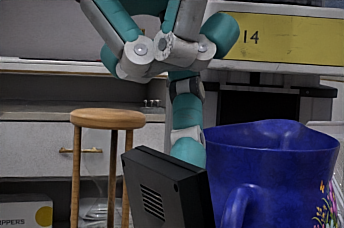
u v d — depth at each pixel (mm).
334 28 846
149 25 2498
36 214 2116
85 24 2406
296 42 849
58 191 2405
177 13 342
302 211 383
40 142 1952
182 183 273
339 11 846
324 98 1105
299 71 854
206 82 1089
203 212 278
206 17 855
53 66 2105
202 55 357
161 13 404
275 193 381
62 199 2414
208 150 397
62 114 1966
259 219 379
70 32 2389
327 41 848
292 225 380
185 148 365
